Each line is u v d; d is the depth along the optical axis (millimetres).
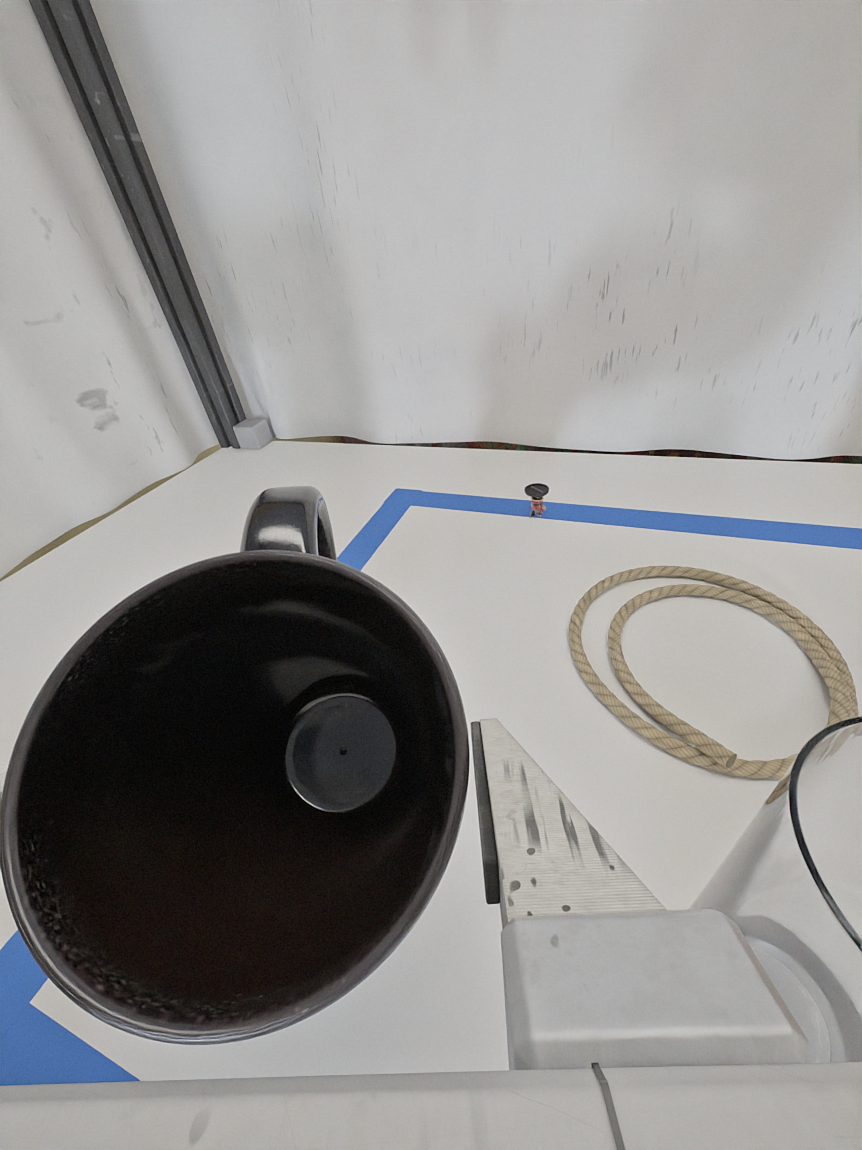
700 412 521
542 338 525
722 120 375
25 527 518
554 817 61
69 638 399
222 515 551
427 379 600
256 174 524
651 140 392
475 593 386
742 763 242
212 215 562
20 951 218
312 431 725
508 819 61
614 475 521
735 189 400
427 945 203
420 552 443
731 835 224
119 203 540
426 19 401
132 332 593
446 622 363
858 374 445
